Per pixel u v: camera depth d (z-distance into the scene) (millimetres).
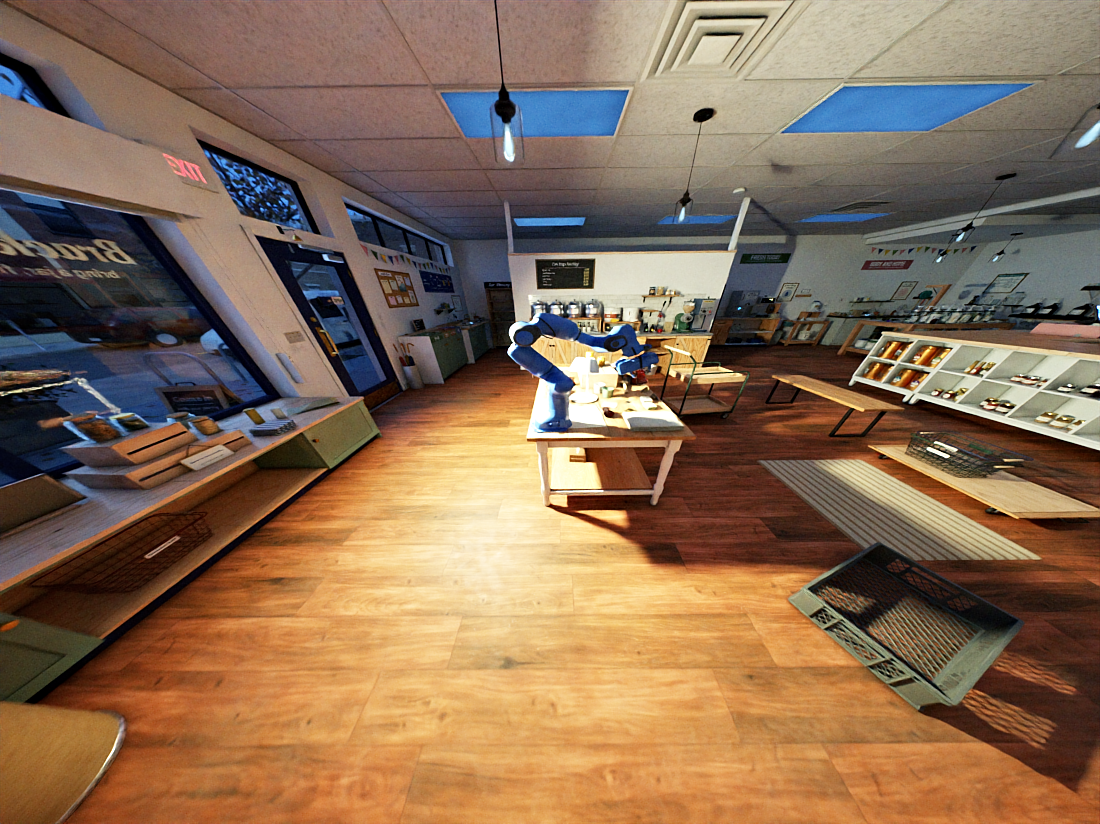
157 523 1509
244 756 802
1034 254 5372
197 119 1726
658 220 4536
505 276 6308
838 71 1529
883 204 3811
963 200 3736
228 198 1881
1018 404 2678
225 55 1381
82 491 1224
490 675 967
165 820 705
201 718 876
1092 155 2524
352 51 1367
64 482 1286
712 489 1873
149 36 1277
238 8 1159
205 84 1567
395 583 1282
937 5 1182
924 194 3489
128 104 1448
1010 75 1571
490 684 945
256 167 2180
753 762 781
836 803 717
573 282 4079
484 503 1772
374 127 1981
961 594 1101
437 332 4166
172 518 1568
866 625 1099
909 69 1522
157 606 1191
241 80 1540
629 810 711
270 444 1602
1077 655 1001
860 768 769
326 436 2008
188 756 803
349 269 2955
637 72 1518
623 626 1105
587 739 825
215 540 1429
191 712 889
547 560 1385
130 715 884
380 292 3469
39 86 1269
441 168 2624
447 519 1648
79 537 985
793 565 1344
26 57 1205
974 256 6089
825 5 1177
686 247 5965
